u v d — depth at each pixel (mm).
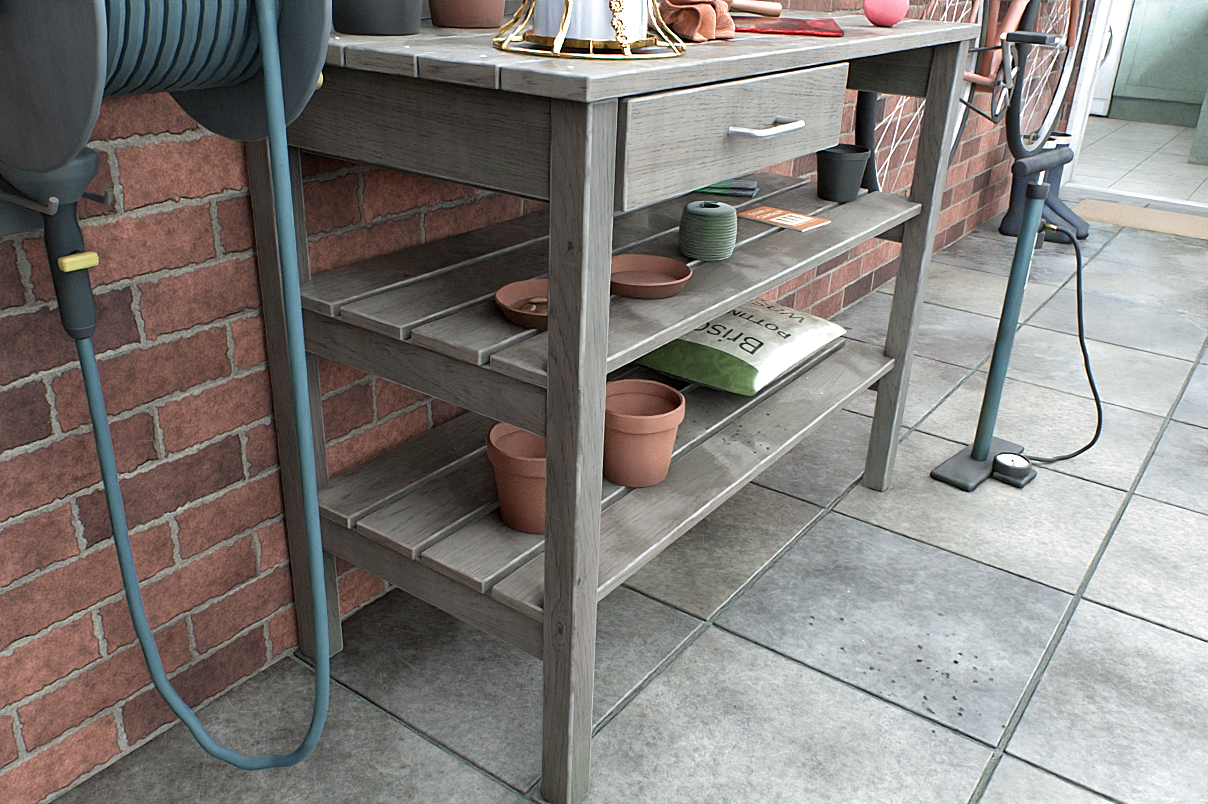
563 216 940
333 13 1117
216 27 821
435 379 1130
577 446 1025
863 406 2366
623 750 1336
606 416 1358
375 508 1344
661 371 1664
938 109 1695
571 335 982
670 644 1539
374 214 1395
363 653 1494
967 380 2529
